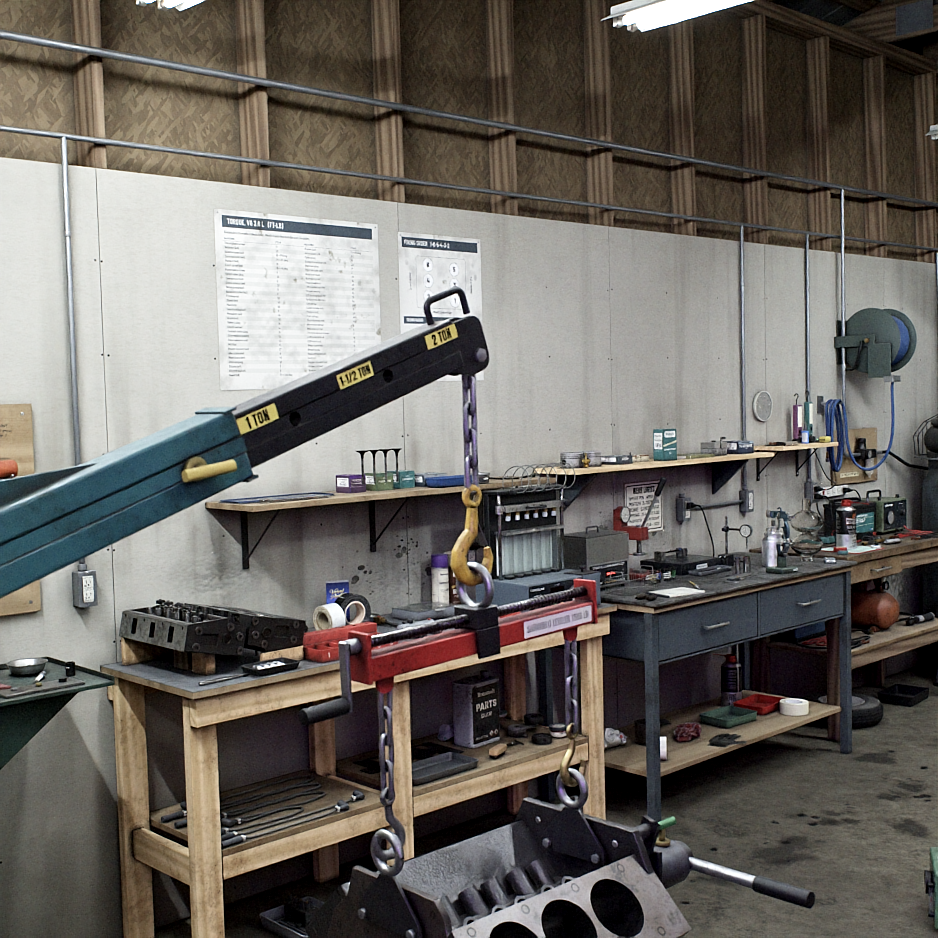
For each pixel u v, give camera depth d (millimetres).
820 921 4047
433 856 2040
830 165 7055
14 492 1419
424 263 4827
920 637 6592
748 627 5306
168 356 4082
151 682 3712
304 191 4587
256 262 4302
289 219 4391
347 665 1747
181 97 4230
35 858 3815
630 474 5718
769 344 6463
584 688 4814
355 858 4672
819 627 6470
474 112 5162
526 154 5378
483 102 5195
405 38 4898
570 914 1892
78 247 3860
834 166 7085
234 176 4381
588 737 4814
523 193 5371
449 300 4921
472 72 5148
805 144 6874
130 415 3995
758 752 5944
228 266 4226
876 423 7235
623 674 5720
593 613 2087
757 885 2154
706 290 6079
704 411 6093
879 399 7252
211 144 4315
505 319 5140
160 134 4180
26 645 3778
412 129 4935
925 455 7653
